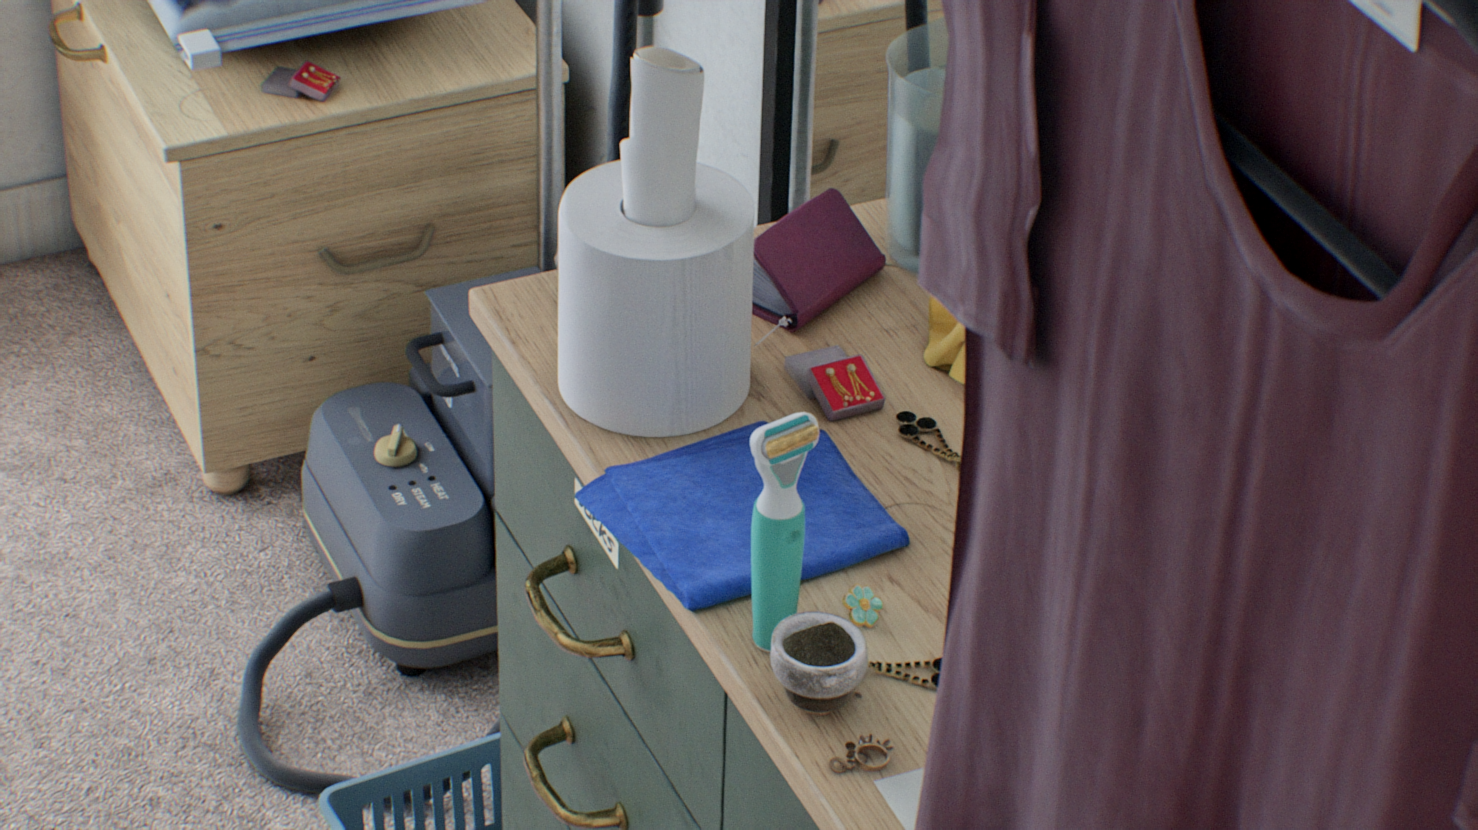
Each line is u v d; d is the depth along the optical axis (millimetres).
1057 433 1079
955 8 1072
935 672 1981
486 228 3448
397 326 3470
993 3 1046
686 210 2123
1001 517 1139
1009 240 1069
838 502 2103
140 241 3515
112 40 3400
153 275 3489
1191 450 997
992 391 1131
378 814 3011
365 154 3333
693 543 2065
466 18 3451
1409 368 870
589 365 2154
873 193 2784
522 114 3387
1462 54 836
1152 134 973
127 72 3345
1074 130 1021
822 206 2305
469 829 3075
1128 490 1043
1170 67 954
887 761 1905
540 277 2322
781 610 1970
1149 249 994
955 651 1207
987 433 1141
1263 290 932
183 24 3274
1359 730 935
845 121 2804
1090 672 1094
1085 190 1023
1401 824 920
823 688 1915
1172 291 986
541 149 3289
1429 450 869
